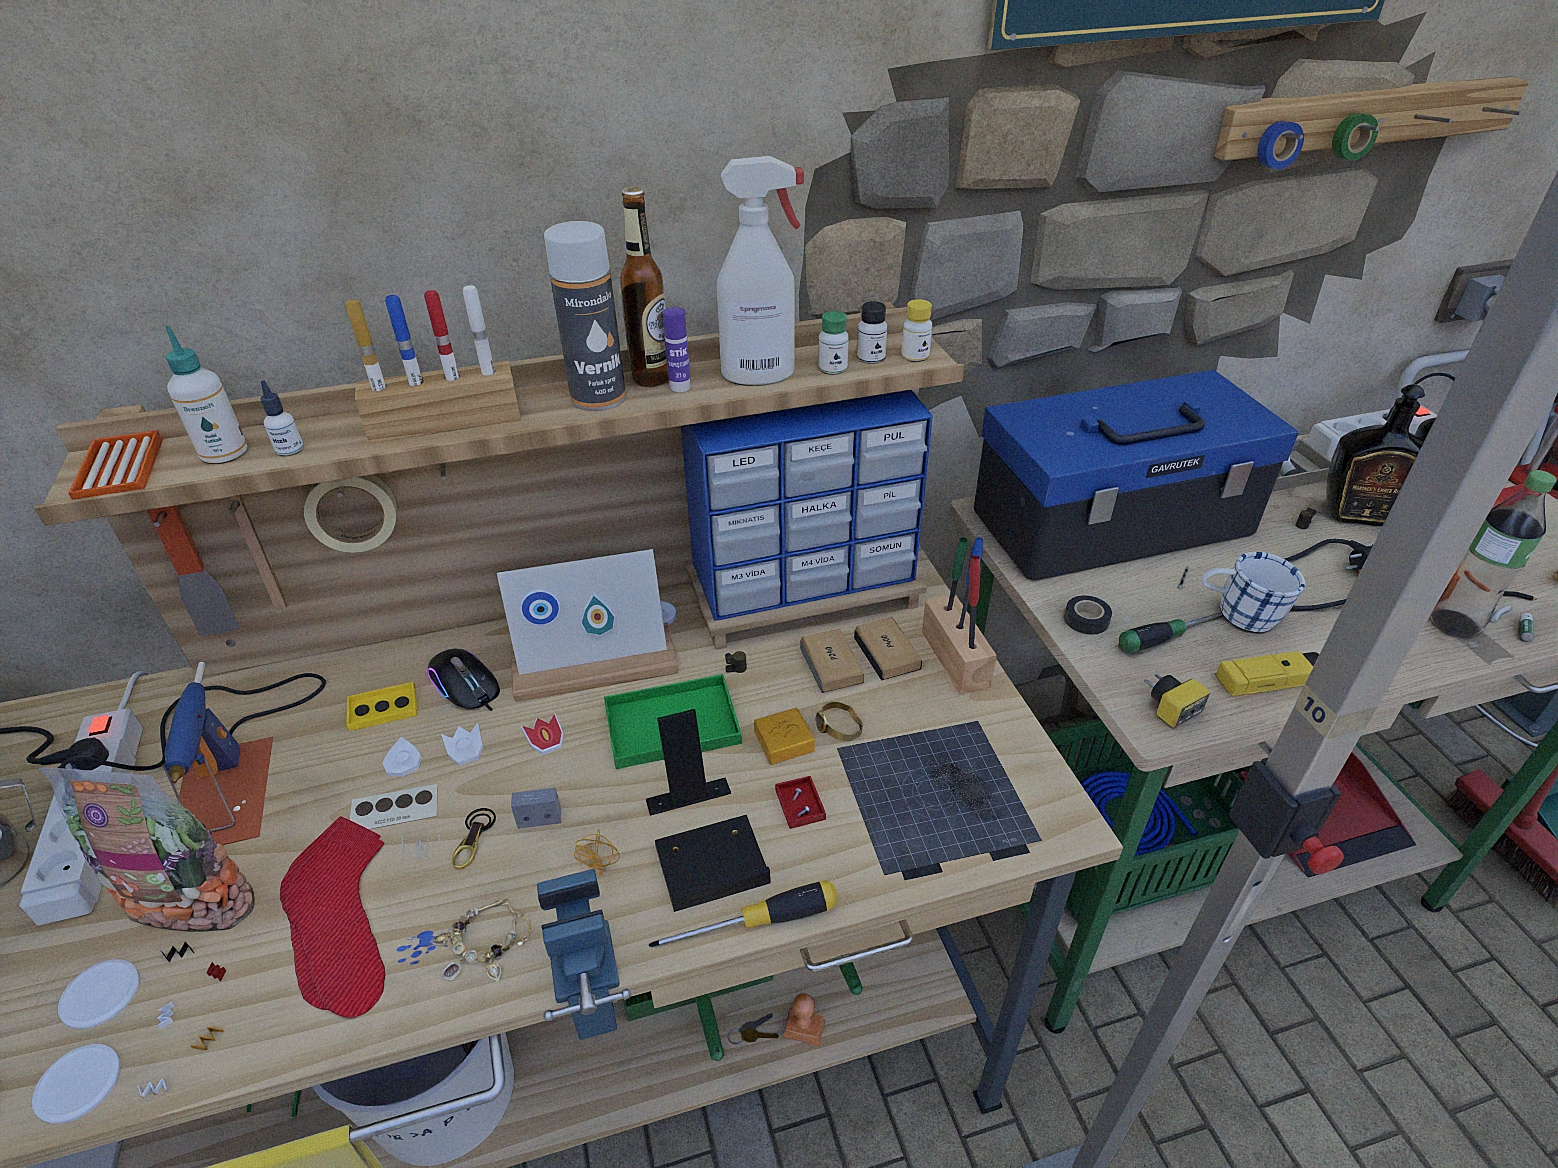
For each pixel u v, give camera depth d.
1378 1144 1.578
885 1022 1.546
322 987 0.970
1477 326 1.833
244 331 1.202
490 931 1.024
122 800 0.919
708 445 1.167
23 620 1.361
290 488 1.185
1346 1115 1.613
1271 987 1.782
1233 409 1.436
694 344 1.219
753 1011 1.562
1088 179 1.410
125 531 1.159
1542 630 1.336
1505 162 1.610
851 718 1.251
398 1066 1.496
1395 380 1.861
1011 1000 1.393
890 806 1.142
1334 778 0.830
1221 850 1.667
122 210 1.084
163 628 1.433
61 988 0.981
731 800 1.152
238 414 1.111
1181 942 1.666
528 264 1.256
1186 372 1.711
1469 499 0.632
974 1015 1.553
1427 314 1.776
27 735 1.242
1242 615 1.319
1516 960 1.819
